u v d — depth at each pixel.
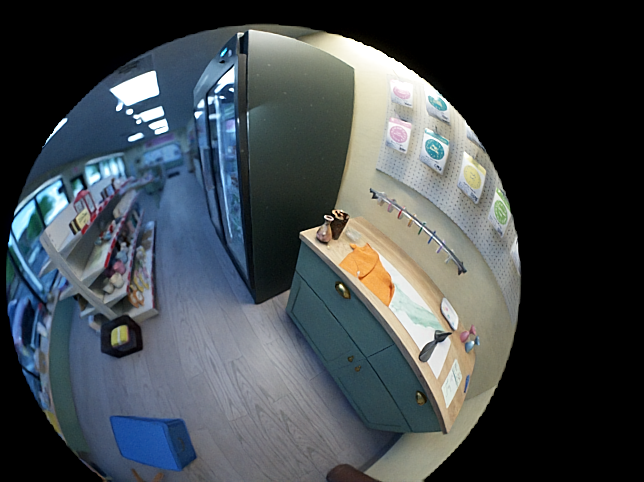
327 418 0.846
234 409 0.922
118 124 1.182
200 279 1.701
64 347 0.781
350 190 0.881
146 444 0.420
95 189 0.901
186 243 2.116
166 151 6.309
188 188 3.799
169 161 6.786
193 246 2.066
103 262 0.779
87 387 0.687
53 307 0.783
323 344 0.985
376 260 0.585
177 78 0.586
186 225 2.436
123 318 1.129
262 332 1.338
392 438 0.546
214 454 0.643
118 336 1.017
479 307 0.233
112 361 1.003
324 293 0.781
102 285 0.937
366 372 0.625
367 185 0.745
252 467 0.583
